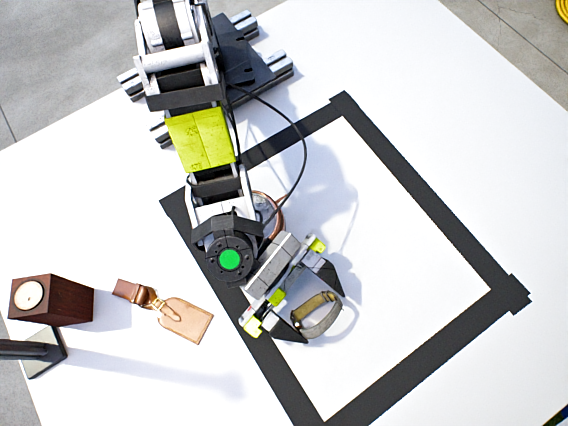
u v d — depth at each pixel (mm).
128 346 610
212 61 410
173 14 424
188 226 679
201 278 644
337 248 652
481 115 734
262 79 732
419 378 573
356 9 848
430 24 822
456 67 778
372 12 843
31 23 2049
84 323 626
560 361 572
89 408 580
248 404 571
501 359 577
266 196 639
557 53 1811
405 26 823
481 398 559
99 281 651
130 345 610
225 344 604
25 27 2040
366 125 737
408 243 649
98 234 682
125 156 738
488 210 663
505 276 621
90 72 1906
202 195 504
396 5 847
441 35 810
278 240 491
